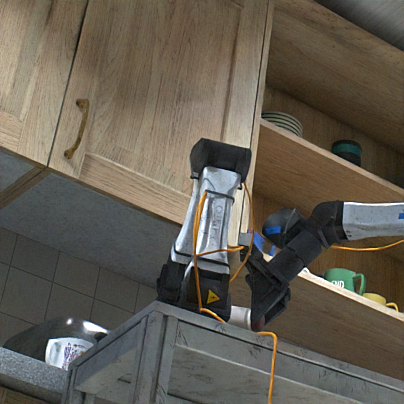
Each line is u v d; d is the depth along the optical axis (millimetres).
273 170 3064
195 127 2750
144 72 2729
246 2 3040
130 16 2781
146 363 1657
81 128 2495
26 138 2453
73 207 2583
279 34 3187
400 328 2915
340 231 2380
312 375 1788
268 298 2284
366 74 3293
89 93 2604
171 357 1681
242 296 2857
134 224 2619
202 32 2899
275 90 3386
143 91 2702
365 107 3421
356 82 3328
